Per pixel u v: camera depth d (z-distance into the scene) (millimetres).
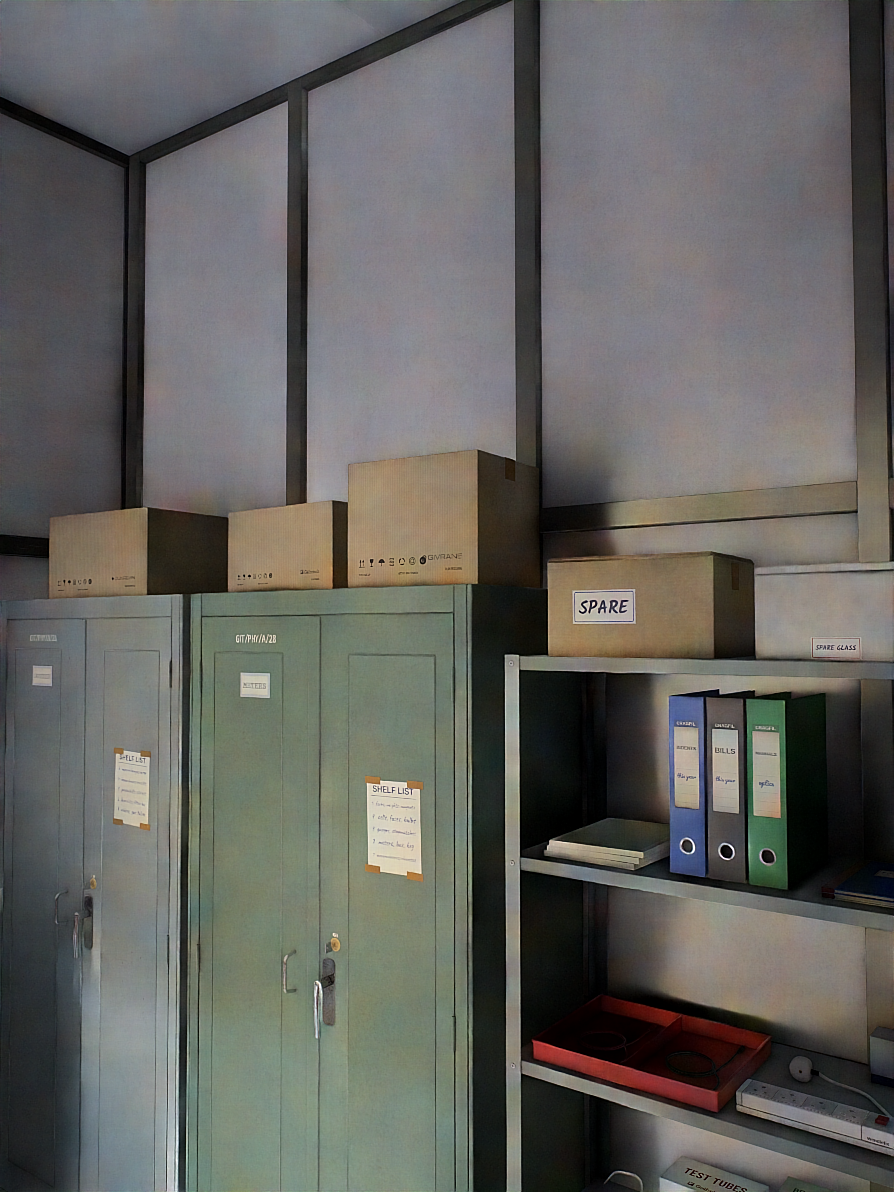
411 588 2136
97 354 3497
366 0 2715
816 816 1944
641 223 2406
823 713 2001
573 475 2496
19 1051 2973
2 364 3207
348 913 2216
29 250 3294
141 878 2654
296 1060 2297
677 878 1870
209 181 3366
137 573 2832
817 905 1697
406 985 2113
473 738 2037
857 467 2067
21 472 3252
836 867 1954
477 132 2706
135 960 2659
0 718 3089
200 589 2979
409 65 2856
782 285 2198
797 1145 1704
